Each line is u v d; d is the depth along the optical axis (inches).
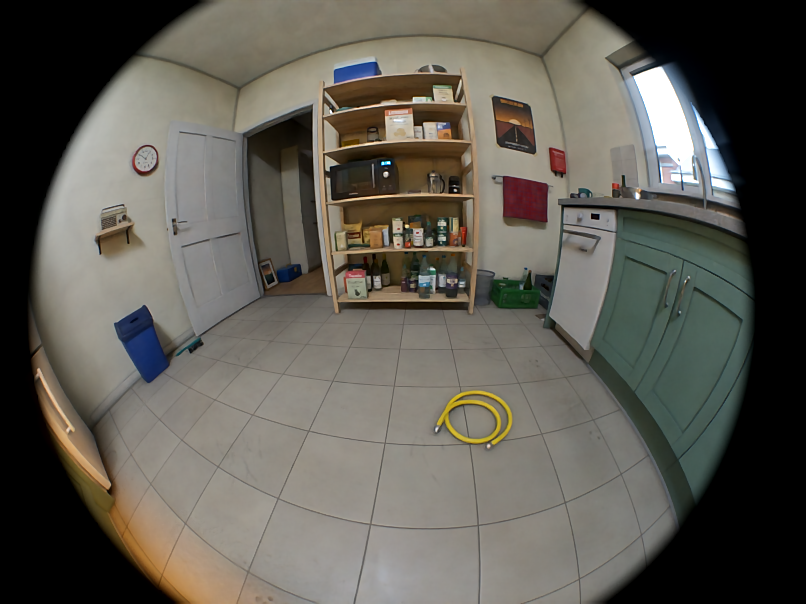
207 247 55.03
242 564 5.86
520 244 64.64
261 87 43.39
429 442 24.69
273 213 99.50
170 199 34.18
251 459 20.31
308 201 114.48
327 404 31.84
